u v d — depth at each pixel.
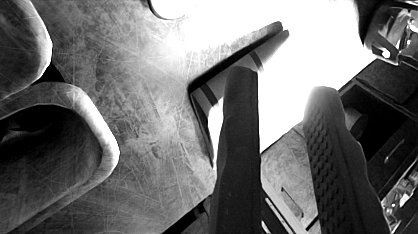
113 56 0.205
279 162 1.670
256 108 0.099
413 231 2.007
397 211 2.101
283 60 0.311
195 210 1.638
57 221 0.234
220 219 0.068
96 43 0.193
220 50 0.270
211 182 0.357
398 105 1.911
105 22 0.191
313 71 0.403
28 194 0.226
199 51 0.254
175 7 0.213
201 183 0.344
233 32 0.271
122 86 0.220
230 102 0.103
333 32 0.392
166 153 0.283
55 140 0.263
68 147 0.256
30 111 0.249
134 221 0.295
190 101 0.274
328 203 0.093
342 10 0.383
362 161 0.094
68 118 0.280
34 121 0.254
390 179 1.489
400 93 1.959
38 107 0.251
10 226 0.209
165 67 0.238
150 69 0.230
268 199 0.830
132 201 0.281
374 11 0.435
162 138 0.271
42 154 0.253
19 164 0.247
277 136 0.416
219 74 0.272
